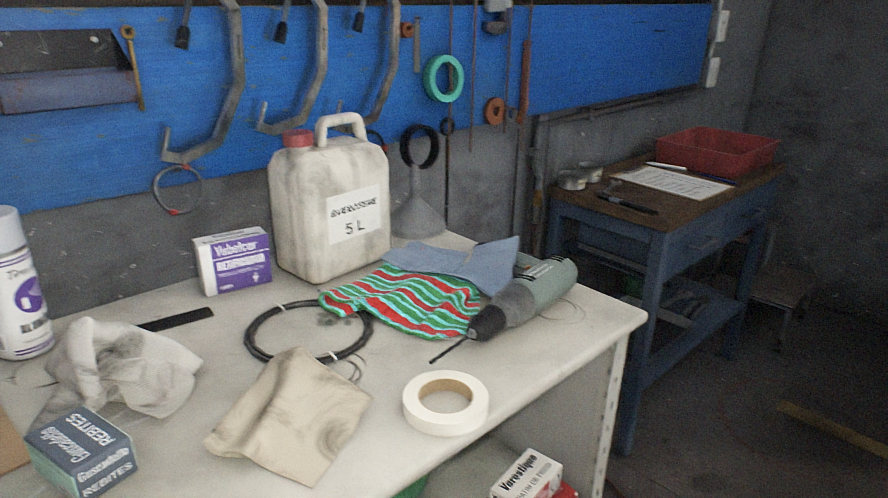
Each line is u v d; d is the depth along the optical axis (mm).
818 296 2953
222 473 616
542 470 1050
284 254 1032
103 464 580
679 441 2046
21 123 861
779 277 2710
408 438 669
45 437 595
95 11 882
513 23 1513
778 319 2827
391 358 813
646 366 1845
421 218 1208
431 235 1207
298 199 950
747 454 1994
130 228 1066
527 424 1203
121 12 905
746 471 1923
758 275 2725
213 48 1016
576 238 2048
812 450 2017
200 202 1142
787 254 3006
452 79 1414
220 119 1024
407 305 904
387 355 819
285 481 608
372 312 896
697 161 2045
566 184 1848
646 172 2029
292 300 957
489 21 1430
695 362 2485
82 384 674
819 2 2624
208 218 1163
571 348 844
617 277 2511
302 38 1124
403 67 1312
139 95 950
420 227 1200
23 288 764
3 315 760
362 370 786
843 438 2074
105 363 711
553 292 916
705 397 2271
